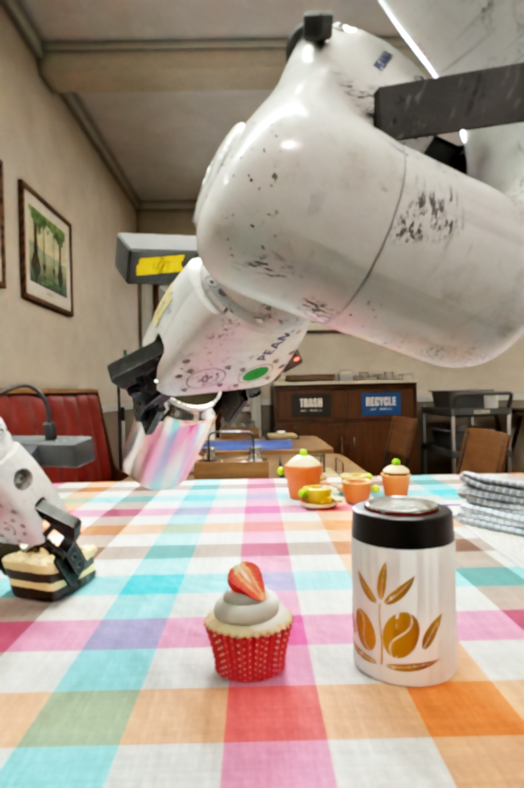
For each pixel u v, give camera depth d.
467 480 0.848
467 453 2.038
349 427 4.488
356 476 1.150
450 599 0.402
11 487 0.506
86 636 0.487
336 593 0.578
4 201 2.333
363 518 0.410
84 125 3.421
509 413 4.178
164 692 0.393
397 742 0.332
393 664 0.395
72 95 3.167
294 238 0.185
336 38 0.234
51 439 0.584
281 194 0.179
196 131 3.677
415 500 0.448
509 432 4.188
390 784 0.297
